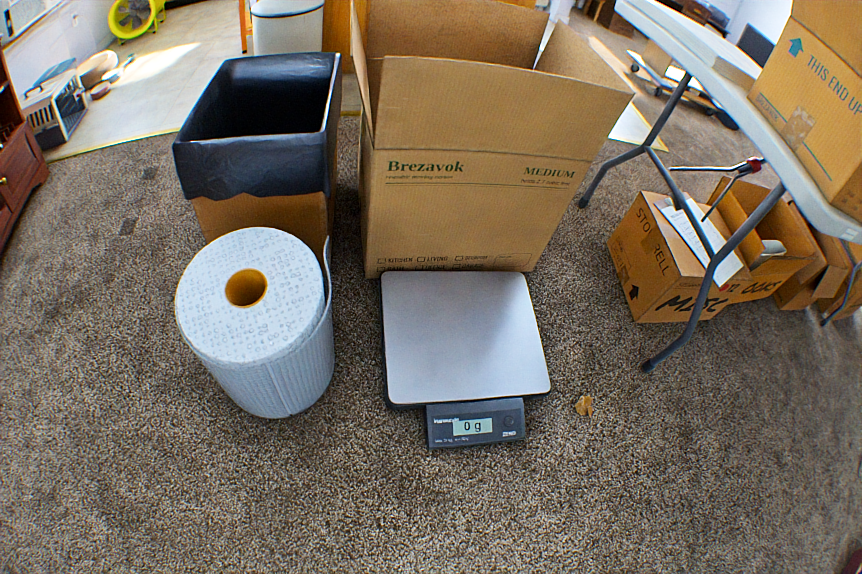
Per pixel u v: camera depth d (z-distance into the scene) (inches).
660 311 41.92
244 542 26.49
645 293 41.60
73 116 50.02
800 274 44.66
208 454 29.71
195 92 55.99
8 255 33.63
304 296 25.73
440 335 37.08
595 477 33.81
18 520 18.68
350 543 28.32
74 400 28.10
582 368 39.79
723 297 40.91
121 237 38.93
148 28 74.83
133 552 22.67
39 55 40.85
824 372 46.36
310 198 31.17
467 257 40.73
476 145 28.63
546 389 35.82
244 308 24.76
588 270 46.78
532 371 36.57
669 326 44.59
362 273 41.57
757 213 24.78
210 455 29.78
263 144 25.64
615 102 25.33
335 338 37.49
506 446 34.54
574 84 23.80
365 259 39.03
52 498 21.99
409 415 34.93
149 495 26.12
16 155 31.64
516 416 34.45
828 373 46.48
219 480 28.83
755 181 75.15
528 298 40.73
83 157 45.43
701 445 36.66
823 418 41.01
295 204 31.52
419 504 30.94
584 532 30.88
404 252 38.48
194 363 33.52
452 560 28.51
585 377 39.45
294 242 27.77
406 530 29.53
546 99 25.02
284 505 28.98
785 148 16.37
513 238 39.20
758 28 102.89
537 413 36.59
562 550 29.77
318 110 38.16
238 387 25.75
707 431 37.67
